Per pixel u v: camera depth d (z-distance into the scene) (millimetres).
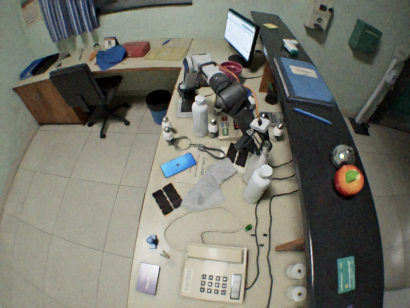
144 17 1399
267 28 1053
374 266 316
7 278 816
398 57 1216
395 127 2225
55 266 1087
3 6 569
